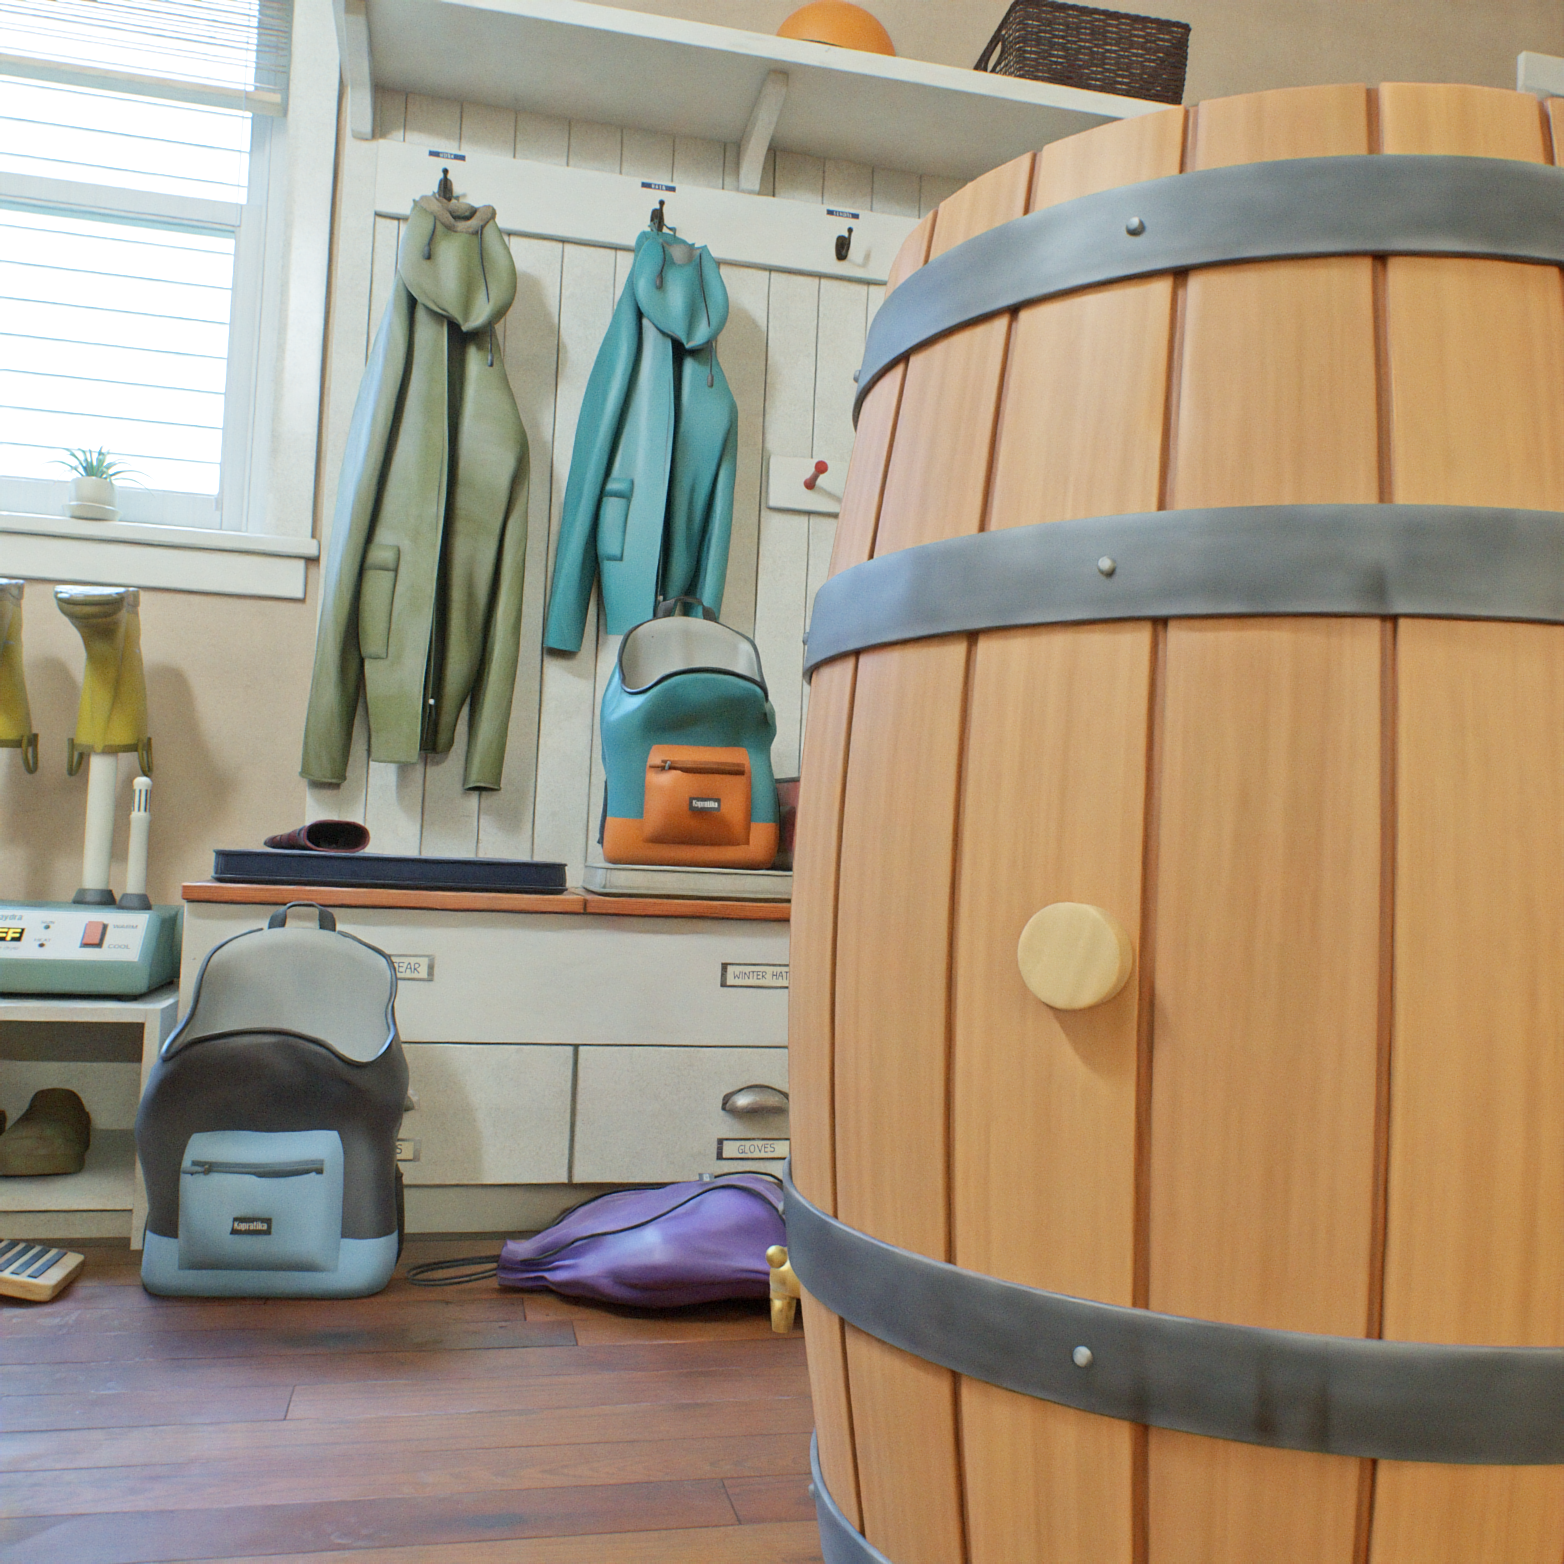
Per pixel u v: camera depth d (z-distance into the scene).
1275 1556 0.694
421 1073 1.824
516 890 1.871
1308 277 0.739
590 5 2.088
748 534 2.414
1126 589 0.733
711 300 2.258
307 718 2.168
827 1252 0.865
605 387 2.241
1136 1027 0.713
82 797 2.173
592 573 2.283
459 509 2.193
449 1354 1.436
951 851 0.786
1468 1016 0.676
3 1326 1.462
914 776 0.815
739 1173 1.795
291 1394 1.315
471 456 2.189
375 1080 1.602
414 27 2.132
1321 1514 0.688
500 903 1.832
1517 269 0.734
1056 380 0.790
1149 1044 0.713
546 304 2.353
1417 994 0.678
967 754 0.790
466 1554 1.030
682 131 2.403
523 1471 1.172
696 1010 1.907
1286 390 0.727
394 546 2.154
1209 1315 0.697
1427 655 0.693
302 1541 1.039
